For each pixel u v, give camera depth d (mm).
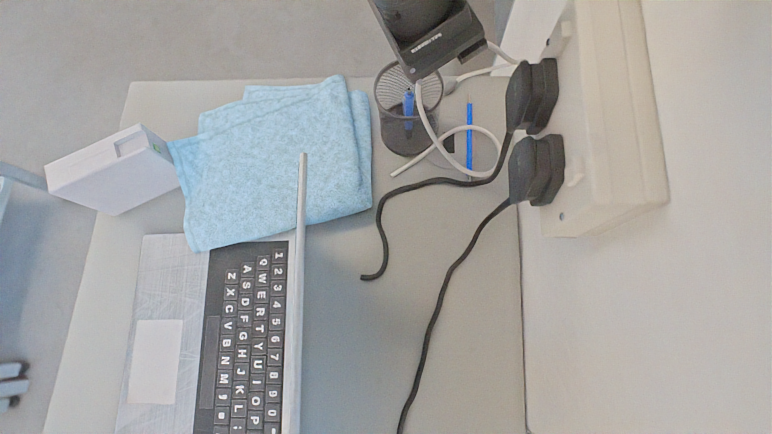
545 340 364
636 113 203
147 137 435
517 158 255
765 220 139
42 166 1431
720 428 157
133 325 455
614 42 215
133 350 447
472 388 417
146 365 441
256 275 456
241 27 1513
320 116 484
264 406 417
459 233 463
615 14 220
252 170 476
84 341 473
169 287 464
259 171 475
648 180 193
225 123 507
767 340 137
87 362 465
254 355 432
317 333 448
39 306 1284
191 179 489
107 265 497
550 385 347
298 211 246
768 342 137
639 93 205
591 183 196
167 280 466
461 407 413
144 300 462
